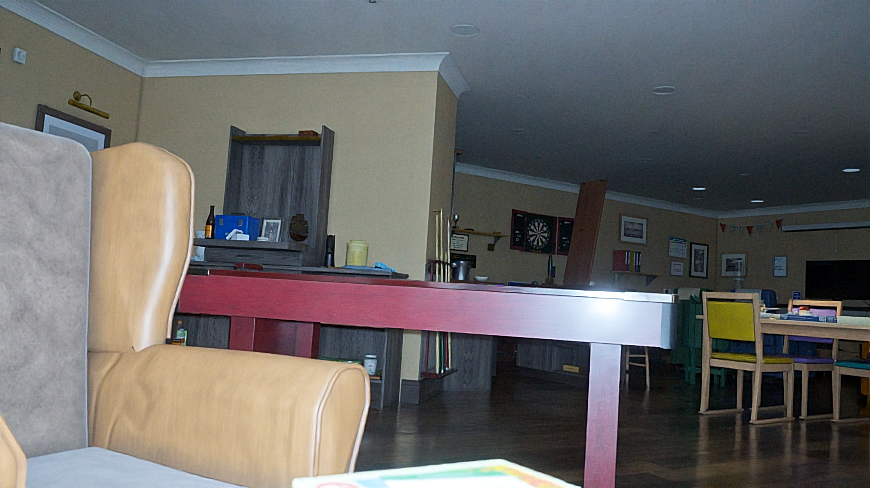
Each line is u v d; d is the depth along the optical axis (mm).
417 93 5023
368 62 5101
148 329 1301
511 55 4875
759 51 4488
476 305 2212
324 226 5033
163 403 1201
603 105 5935
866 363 4875
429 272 4944
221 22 4579
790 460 3597
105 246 1338
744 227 11250
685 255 11235
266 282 2390
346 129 5128
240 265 2889
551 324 2152
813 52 4437
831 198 9647
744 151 7244
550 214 9747
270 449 1073
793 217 10533
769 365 4877
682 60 4749
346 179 5092
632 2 3901
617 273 10341
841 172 7934
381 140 5056
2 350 1135
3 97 4287
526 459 3286
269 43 4926
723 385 7187
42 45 4568
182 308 2457
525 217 9352
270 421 1079
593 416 2272
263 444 1081
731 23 4087
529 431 4018
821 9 3812
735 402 5920
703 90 5357
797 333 4789
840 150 6922
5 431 628
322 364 1103
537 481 502
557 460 3303
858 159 7248
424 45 4786
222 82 5409
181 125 5462
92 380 1303
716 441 4034
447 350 5210
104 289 1327
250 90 5345
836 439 4317
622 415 4833
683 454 3609
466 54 4912
